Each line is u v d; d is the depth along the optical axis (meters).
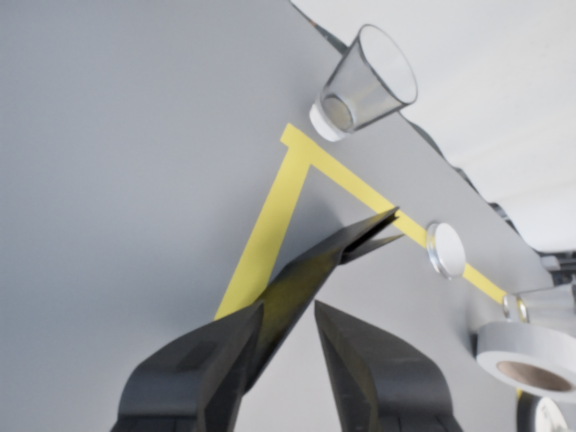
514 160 0.462
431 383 0.061
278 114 0.260
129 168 0.166
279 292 0.168
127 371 0.137
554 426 0.366
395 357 0.068
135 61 0.189
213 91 0.222
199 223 0.182
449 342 0.315
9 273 0.123
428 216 0.378
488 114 0.408
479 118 0.417
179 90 0.203
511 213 0.597
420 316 0.297
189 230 0.176
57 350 0.124
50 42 0.161
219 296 0.175
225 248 0.187
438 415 0.059
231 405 0.088
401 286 0.293
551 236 0.581
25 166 0.137
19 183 0.134
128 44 0.190
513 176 0.480
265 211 0.216
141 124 0.178
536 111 0.373
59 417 0.118
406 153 0.397
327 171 0.277
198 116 0.206
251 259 0.196
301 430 0.180
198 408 0.058
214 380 0.067
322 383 0.200
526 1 0.282
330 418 0.195
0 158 0.132
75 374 0.125
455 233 0.383
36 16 0.161
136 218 0.160
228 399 0.089
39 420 0.115
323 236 0.246
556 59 0.328
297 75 0.296
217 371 0.069
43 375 0.119
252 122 0.237
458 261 0.363
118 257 0.149
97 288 0.139
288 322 0.125
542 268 0.639
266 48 0.279
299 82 0.295
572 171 0.429
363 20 0.354
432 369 0.063
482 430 0.301
